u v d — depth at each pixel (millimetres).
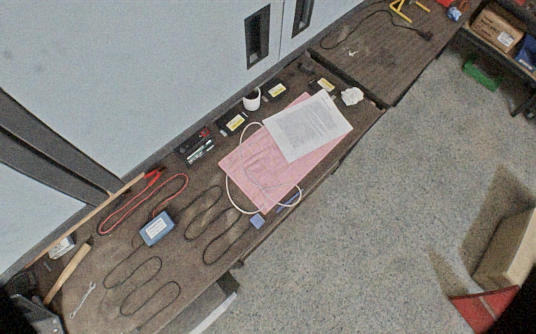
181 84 419
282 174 1080
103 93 323
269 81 1315
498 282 1418
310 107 1238
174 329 866
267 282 1664
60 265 894
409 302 1587
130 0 270
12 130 258
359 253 1748
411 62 1374
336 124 1195
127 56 314
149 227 950
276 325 1540
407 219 1854
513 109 2330
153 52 339
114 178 451
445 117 2278
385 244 1773
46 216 382
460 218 1847
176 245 947
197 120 522
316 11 570
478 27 2141
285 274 1688
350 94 1227
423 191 1954
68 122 311
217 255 933
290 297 1620
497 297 1222
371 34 1472
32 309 713
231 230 976
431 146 2139
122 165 445
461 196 1929
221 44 424
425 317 1535
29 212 349
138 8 283
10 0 186
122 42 297
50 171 335
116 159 424
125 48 305
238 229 978
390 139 2170
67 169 371
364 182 1993
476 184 1973
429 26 1521
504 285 1383
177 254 932
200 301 915
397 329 1509
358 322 1541
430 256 1724
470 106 2340
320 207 1902
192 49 385
